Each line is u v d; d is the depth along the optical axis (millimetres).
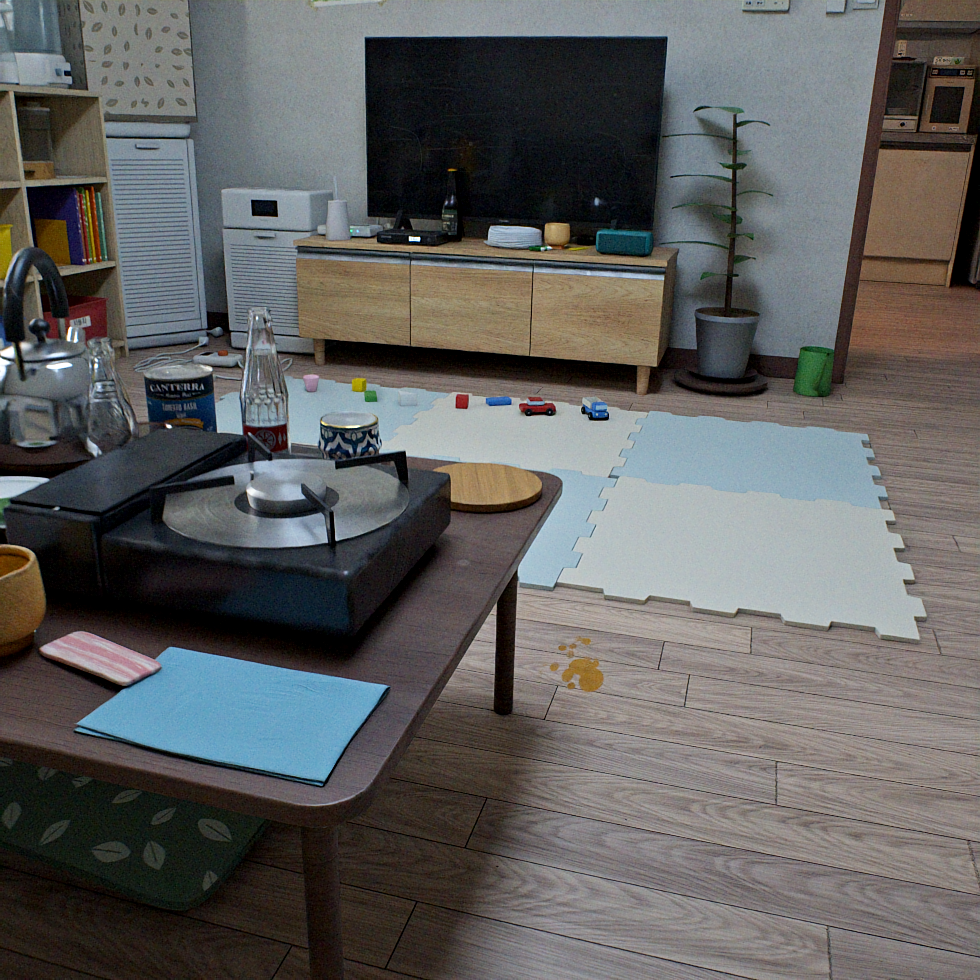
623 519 1939
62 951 892
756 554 1788
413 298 2990
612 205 2959
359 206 3407
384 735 681
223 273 3646
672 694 1344
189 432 1057
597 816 1096
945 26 5371
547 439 2445
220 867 962
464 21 3095
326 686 731
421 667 770
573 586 1653
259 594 789
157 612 847
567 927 938
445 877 999
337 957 739
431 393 2856
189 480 948
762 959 905
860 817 1103
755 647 1476
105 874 948
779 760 1204
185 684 732
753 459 2331
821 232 3016
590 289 2828
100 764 645
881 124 2859
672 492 2096
